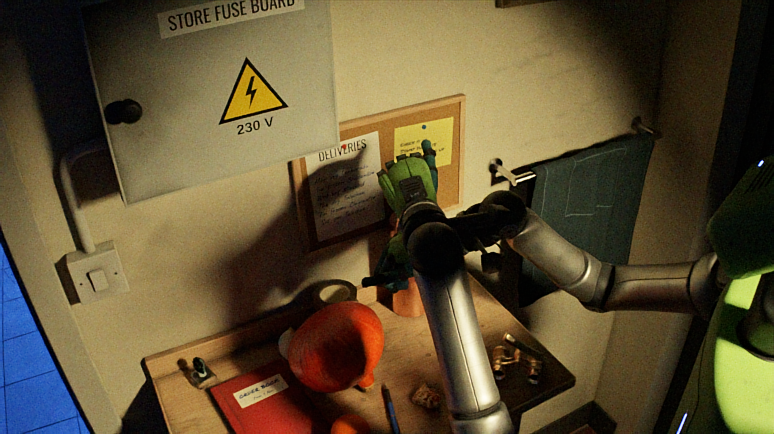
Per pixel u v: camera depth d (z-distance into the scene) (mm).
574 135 1435
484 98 1263
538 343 1237
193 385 1169
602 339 1936
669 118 1495
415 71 1159
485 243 971
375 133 1165
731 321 686
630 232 1558
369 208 1240
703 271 915
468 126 1278
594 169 1370
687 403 703
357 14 1051
